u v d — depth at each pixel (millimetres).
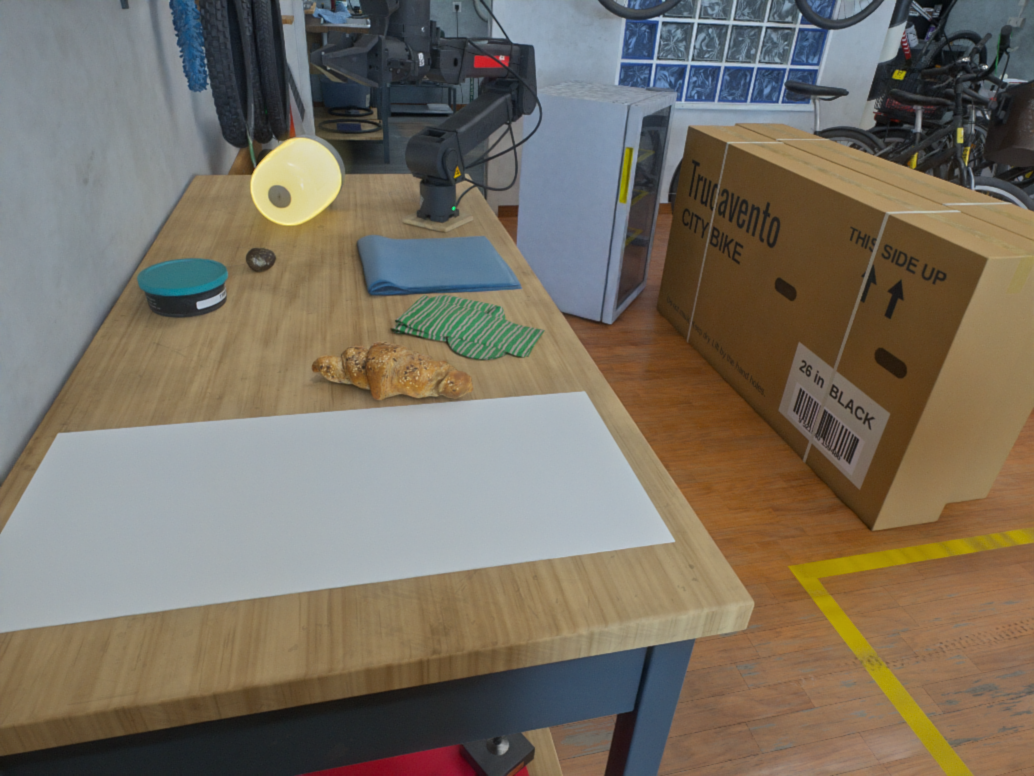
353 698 478
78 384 678
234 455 593
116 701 394
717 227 2448
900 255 1651
